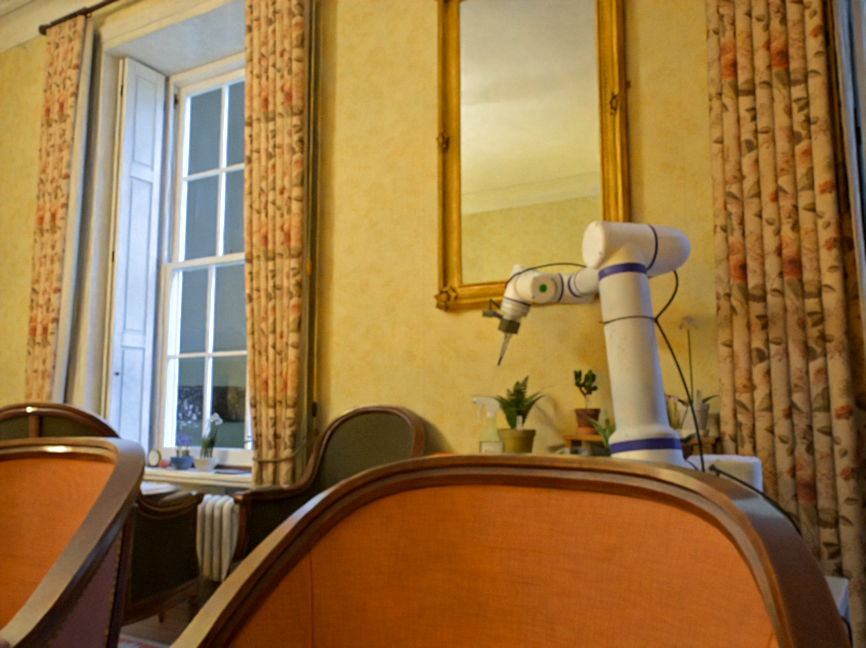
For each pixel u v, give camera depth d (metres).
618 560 0.761
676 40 2.470
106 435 2.113
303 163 3.101
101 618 1.006
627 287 1.626
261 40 3.255
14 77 4.628
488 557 0.849
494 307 2.717
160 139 4.347
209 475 3.696
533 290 2.205
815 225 2.032
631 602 0.734
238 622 0.799
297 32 3.159
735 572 0.644
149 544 2.258
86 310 3.974
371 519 0.898
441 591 0.855
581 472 0.825
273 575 0.833
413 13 3.054
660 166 2.453
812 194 2.044
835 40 2.070
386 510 0.903
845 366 1.945
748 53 2.176
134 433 4.064
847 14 2.459
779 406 2.034
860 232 1.999
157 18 3.910
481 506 0.882
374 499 0.905
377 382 2.952
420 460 0.911
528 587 0.815
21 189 4.451
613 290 1.640
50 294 3.912
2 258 4.479
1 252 4.492
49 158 4.032
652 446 1.498
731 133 2.183
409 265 2.932
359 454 2.839
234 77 4.270
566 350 2.555
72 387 3.950
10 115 4.605
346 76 3.207
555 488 0.850
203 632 0.777
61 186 3.923
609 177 2.512
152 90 4.317
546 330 2.601
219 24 3.844
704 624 0.654
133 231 4.136
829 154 2.022
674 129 2.442
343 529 0.889
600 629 0.748
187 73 4.370
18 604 1.222
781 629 0.543
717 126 2.219
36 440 1.331
